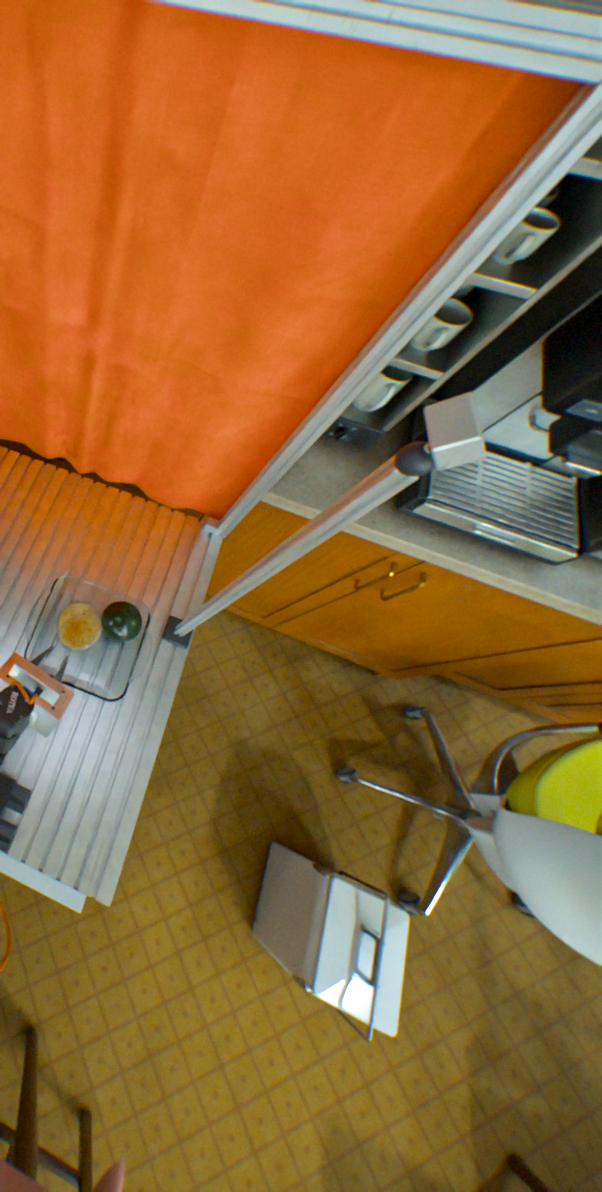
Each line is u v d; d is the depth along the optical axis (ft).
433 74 1.147
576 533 2.714
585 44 0.967
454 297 2.559
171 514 3.457
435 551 2.947
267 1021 4.218
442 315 2.576
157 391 2.530
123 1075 4.062
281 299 1.781
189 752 5.146
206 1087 4.035
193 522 3.386
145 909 4.554
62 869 2.532
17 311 2.450
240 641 5.669
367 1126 3.945
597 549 2.818
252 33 1.219
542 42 0.986
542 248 2.151
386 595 3.775
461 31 1.015
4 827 2.464
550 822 3.138
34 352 2.652
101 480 4.050
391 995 3.489
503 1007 4.273
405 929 3.663
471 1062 4.117
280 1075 4.071
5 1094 4.006
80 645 2.920
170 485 3.198
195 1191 3.781
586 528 2.721
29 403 3.118
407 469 1.044
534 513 2.766
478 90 1.144
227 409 2.370
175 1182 3.800
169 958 4.399
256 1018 4.226
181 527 3.413
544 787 3.376
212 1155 3.866
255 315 1.894
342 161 1.369
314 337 1.875
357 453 3.258
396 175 1.339
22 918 4.516
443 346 2.633
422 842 4.810
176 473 3.049
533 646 3.535
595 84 1.002
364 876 4.683
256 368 2.088
